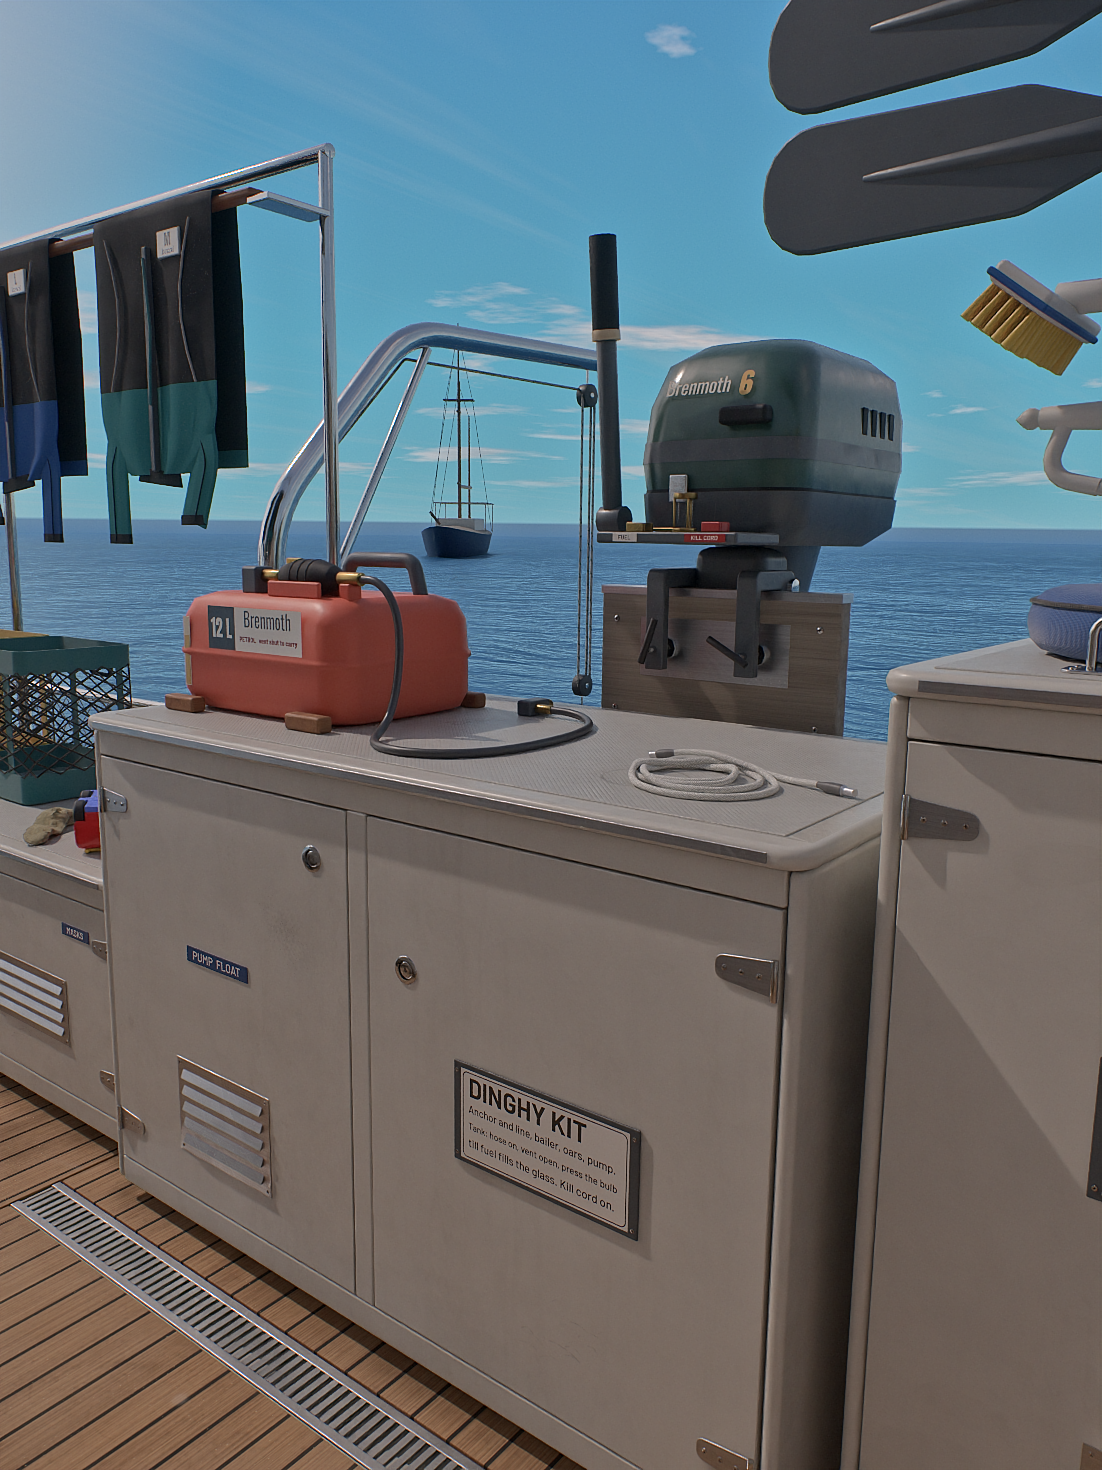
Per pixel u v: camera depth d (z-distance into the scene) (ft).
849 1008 3.421
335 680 4.725
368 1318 4.497
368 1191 4.393
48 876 5.990
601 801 3.529
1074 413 3.886
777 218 4.476
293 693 4.855
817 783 3.701
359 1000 4.278
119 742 5.086
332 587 4.881
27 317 7.310
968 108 3.989
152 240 6.395
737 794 3.546
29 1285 4.920
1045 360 4.026
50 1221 5.390
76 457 7.469
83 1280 4.957
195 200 6.124
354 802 4.149
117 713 5.187
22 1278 4.966
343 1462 3.996
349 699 4.752
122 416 6.787
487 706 5.522
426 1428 4.166
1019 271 3.651
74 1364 4.454
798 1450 3.507
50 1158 5.925
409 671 4.991
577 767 4.052
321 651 4.719
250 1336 4.622
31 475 7.493
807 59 4.320
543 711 5.192
